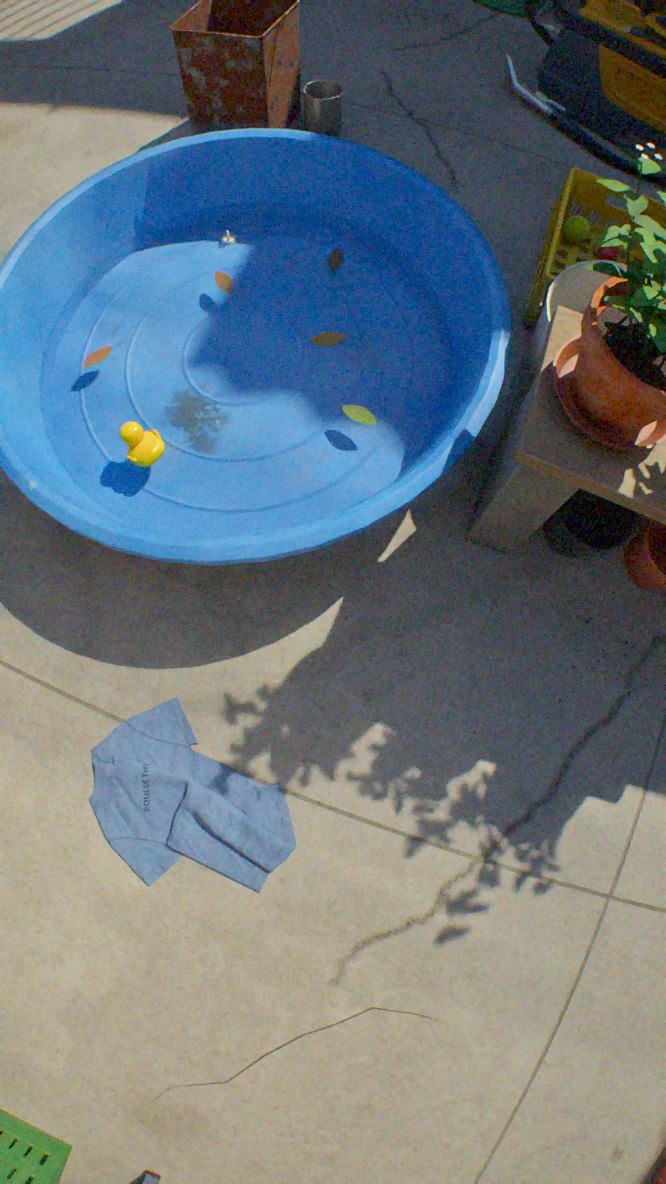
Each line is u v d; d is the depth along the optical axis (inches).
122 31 60.86
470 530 40.82
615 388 22.37
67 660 40.31
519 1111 32.12
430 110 55.19
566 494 30.82
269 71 44.29
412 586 41.74
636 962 34.88
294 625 41.03
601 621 41.10
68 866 36.75
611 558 42.29
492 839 37.43
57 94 56.96
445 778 38.49
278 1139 31.73
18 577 41.79
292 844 36.89
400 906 36.34
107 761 38.43
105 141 53.98
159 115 55.02
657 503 26.15
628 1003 34.07
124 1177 30.43
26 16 63.87
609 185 18.11
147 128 54.41
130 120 54.90
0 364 38.41
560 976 34.80
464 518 42.99
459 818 37.81
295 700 39.75
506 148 53.60
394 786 38.37
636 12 41.73
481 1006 34.42
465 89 56.53
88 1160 30.72
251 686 39.97
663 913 35.75
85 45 60.17
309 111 50.08
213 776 38.31
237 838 36.82
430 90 56.30
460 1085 32.84
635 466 26.61
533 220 50.75
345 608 41.34
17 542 42.47
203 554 33.28
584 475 26.45
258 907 36.30
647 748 38.77
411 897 36.49
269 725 39.33
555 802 38.00
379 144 53.35
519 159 53.18
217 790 38.08
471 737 39.16
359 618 41.17
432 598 41.53
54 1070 32.69
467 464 44.06
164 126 54.45
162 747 38.77
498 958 35.29
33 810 37.64
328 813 37.89
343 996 34.72
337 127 52.16
